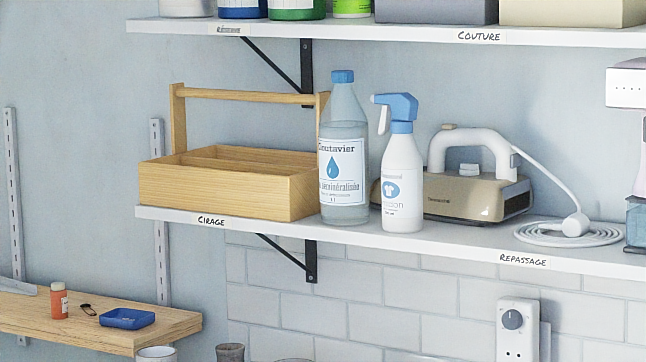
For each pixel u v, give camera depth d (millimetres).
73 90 2792
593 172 2196
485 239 2093
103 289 2836
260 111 2541
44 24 2807
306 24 2153
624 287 2196
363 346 2496
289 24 2170
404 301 2431
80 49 2764
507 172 2188
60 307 2646
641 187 1967
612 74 1921
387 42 2367
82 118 2791
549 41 1931
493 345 2346
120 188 2765
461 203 2195
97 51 2739
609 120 2166
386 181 2140
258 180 2263
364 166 2197
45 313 2696
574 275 2241
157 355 2413
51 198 2877
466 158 2318
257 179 2264
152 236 2738
